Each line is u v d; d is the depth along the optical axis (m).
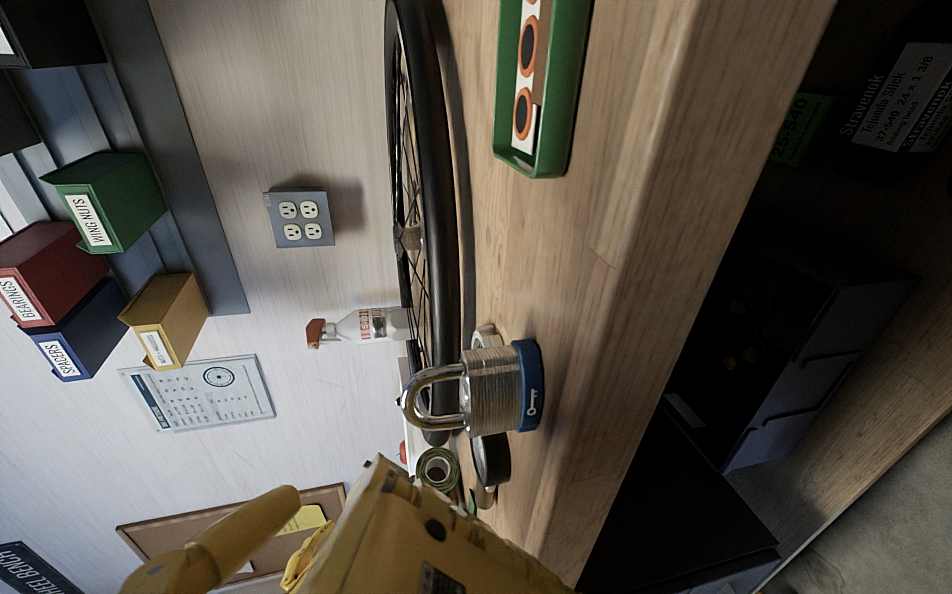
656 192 0.113
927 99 0.476
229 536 0.100
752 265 0.766
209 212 0.773
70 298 0.664
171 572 0.087
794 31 0.097
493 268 0.260
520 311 0.216
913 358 0.568
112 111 0.651
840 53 0.619
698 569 0.606
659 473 0.743
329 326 0.880
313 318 0.967
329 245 0.827
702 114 0.103
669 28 0.094
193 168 0.725
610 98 0.119
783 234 0.670
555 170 0.147
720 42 0.094
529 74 0.162
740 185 0.119
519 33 0.170
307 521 1.400
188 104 0.675
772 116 0.109
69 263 0.671
